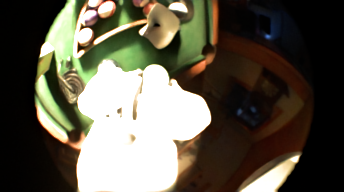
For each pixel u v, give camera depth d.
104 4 0.083
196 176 1.320
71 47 0.097
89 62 0.177
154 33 0.278
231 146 1.809
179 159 1.866
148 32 0.255
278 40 1.750
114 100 0.082
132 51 0.271
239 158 1.479
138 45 0.274
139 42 0.269
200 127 0.100
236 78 1.387
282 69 0.465
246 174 0.804
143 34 0.250
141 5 0.162
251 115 1.524
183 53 0.442
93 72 0.203
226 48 1.126
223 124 2.342
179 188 1.167
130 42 0.247
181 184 1.342
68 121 0.154
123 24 0.192
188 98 0.140
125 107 0.090
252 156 1.167
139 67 0.326
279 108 0.714
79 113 0.202
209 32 0.427
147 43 0.292
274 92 0.750
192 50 0.473
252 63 0.970
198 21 0.372
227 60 1.362
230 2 1.217
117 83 0.104
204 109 0.125
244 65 1.120
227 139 1.988
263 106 0.871
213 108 2.545
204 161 1.716
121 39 0.220
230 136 2.023
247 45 0.805
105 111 0.079
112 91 0.093
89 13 0.069
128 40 0.238
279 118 0.738
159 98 0.116
